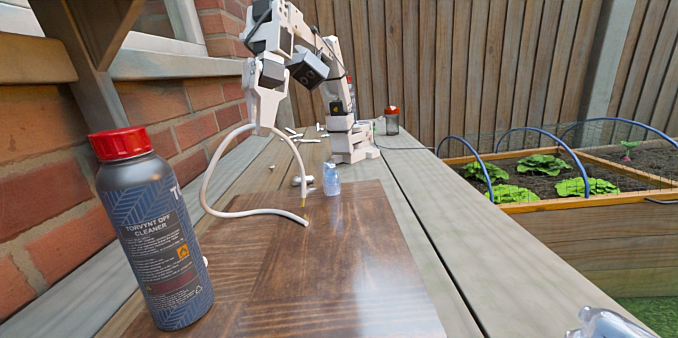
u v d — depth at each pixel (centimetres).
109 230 43.1
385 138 78.7
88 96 38.2
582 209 106.5
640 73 156.3
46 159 35.7
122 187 20.1
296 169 62.3
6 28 41.2
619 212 106.9
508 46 150.5
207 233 40.0
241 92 107.9
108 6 34.9
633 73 155.8
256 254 33.7
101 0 34.7
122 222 20.9
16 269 31.8
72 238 37.7
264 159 73.2
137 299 29.3
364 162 61.3
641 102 160.9
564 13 145.6
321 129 97.3
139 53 49.0
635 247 112.0
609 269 116.1
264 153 79.0
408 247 31.5
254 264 32.0
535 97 159.5
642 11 146.7
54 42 35.0
